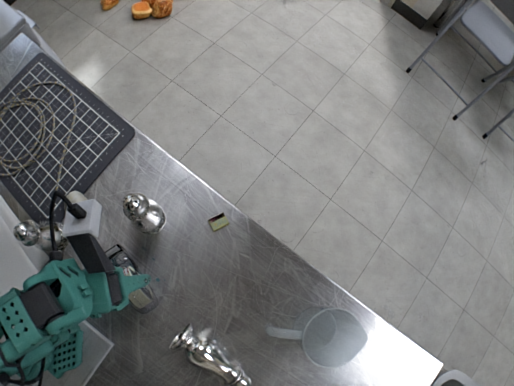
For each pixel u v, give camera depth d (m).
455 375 0.467
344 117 1.554
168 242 0.469
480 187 1.576
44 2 1.538
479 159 1.618
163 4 1.491
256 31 1.619
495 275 1.468
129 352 0.424
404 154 1.551
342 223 1.429
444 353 1.340
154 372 0.422
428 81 1.694
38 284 0.240
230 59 1.557
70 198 0.428
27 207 0.448
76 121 0.491
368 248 1.417
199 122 1.459
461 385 0.479
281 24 1.651
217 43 1.572
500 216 1.554
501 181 1.610
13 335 0.210
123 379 0.412
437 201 1.516
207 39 1.572
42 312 0.230
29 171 0.461
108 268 0.310
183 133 1.438
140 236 0.466
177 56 1.529
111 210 0.469
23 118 0.480
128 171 0.486
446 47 1.797
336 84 1.595
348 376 0.452
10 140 0.468
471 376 1.323
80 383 0.386
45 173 0.465
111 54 1.494
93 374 0.407
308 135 1.507
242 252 0.479
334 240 1.407
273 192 1.424
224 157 1.434
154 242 0.467
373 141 1.544
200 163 1.415
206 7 1.626
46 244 0.388
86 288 0.289
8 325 0.211
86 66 1.463
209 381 0.428
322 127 1.526
